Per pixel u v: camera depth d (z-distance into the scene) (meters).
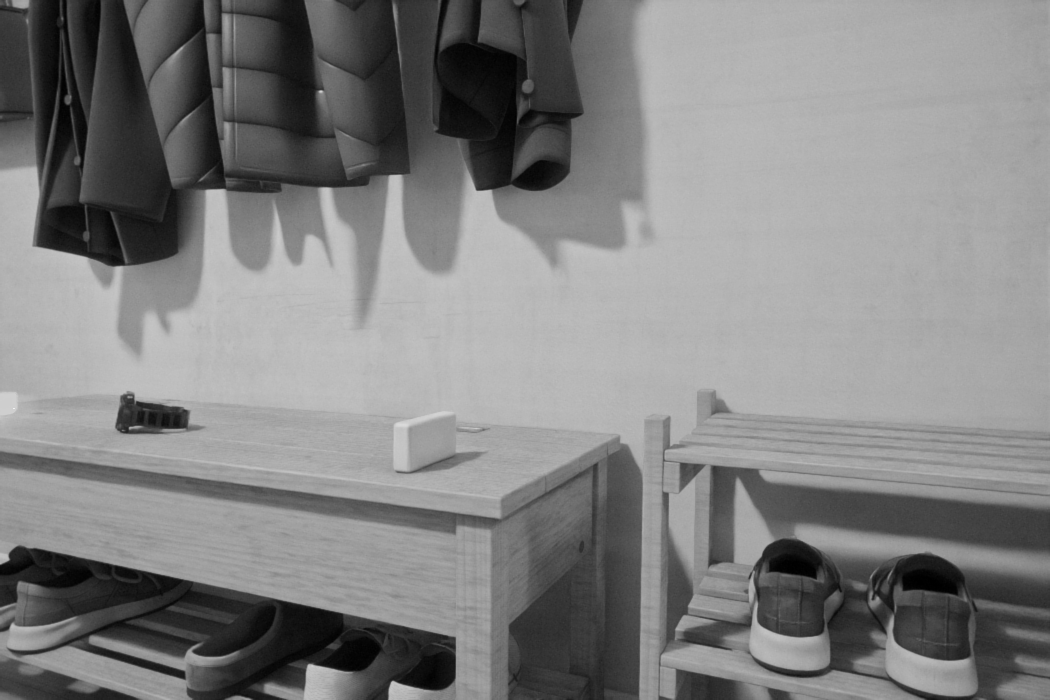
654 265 1.002
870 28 0.884
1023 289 0.832
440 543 0.717
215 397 1.338
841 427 0.839
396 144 1.046
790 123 0.924
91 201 1.192
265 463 0.803
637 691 1.037
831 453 0.691
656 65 0.989
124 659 1.301
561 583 1.077
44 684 1.213
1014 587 0.848
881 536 0.902
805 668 0.656
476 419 1.123
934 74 0.859
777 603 0.672
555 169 1.003
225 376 1.326
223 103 1.021
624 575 1.038
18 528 0.982
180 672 1.257
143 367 1.410
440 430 0.812
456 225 1.123
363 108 0.996
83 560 1.126
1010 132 0.831
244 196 1.290
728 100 0.953
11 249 1.556
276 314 1.273
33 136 1.512
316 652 1.059
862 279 0.899
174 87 1.127
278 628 1.005
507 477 0.745
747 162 0.947
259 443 0.924
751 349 0.955
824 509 0.927
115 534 0.905
